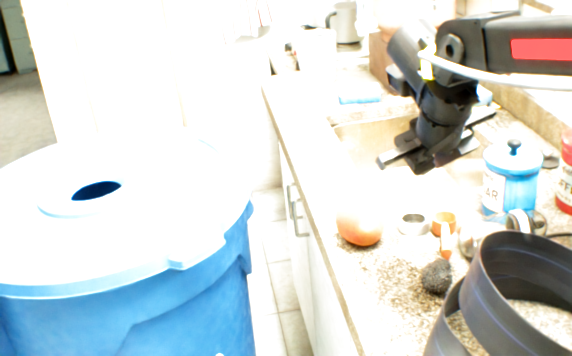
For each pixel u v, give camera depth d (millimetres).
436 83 623
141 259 1023
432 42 619
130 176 1287
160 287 1078
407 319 786
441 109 628
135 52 2582
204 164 1333
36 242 1108
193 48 2611
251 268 1378
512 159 920
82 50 2489
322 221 1026
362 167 1523
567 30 446
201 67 2658
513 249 742
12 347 1153
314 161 1234
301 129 1388
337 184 1137
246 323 1393
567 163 926
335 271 900
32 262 1031
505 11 554
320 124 1403
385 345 748
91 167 1352
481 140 1282
